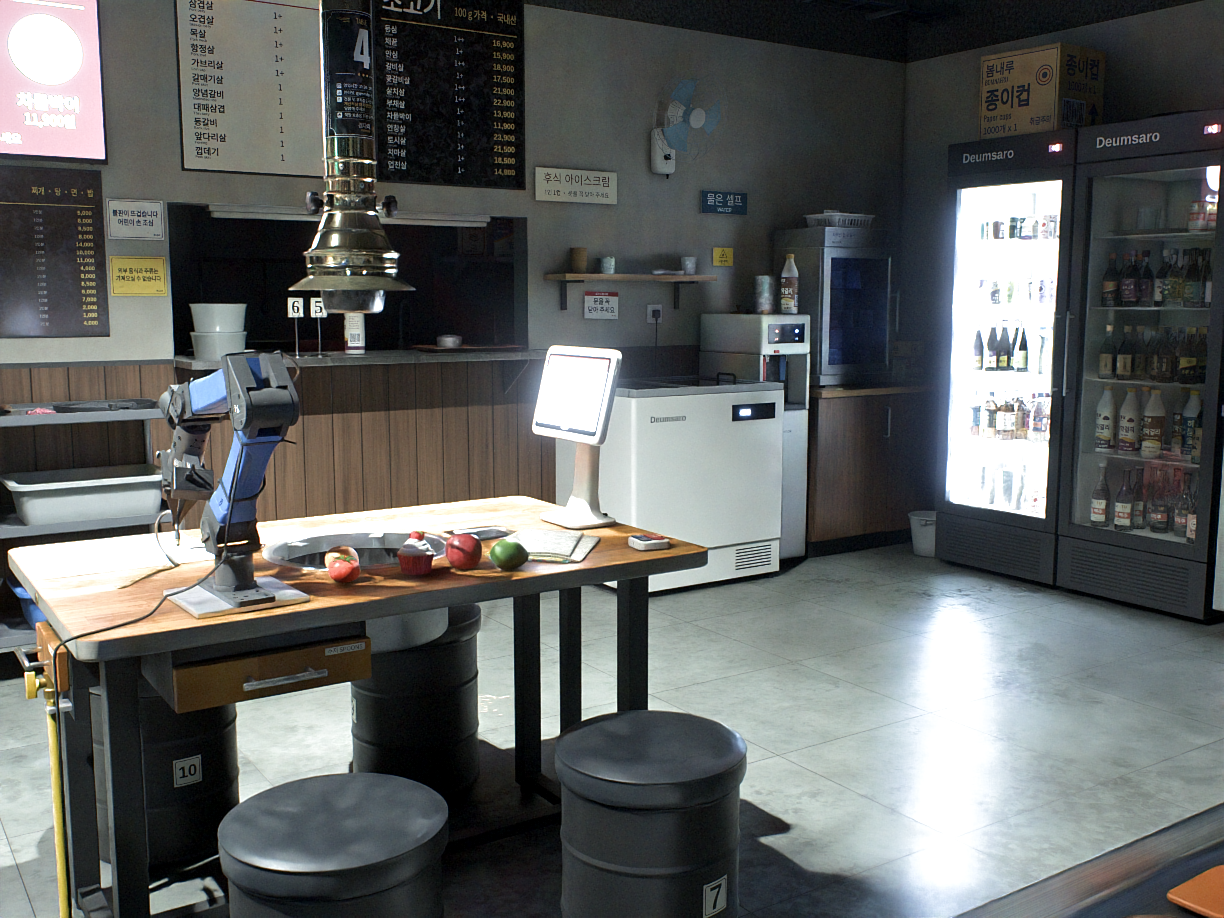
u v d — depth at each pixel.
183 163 4.334
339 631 2.030
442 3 4.817
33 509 3.827
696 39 5.532
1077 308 4.815
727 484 5.034
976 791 2.993
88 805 2.385
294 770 3.120
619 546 2.454
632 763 2.020
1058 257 4.871
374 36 4.676
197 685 1.884
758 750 3.261
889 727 3.437
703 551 2.416
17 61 3.952
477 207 5.008
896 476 5.830
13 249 4.059
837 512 5.633
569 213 5.259
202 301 7.414
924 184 6.254
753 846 2.692
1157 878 0.764
